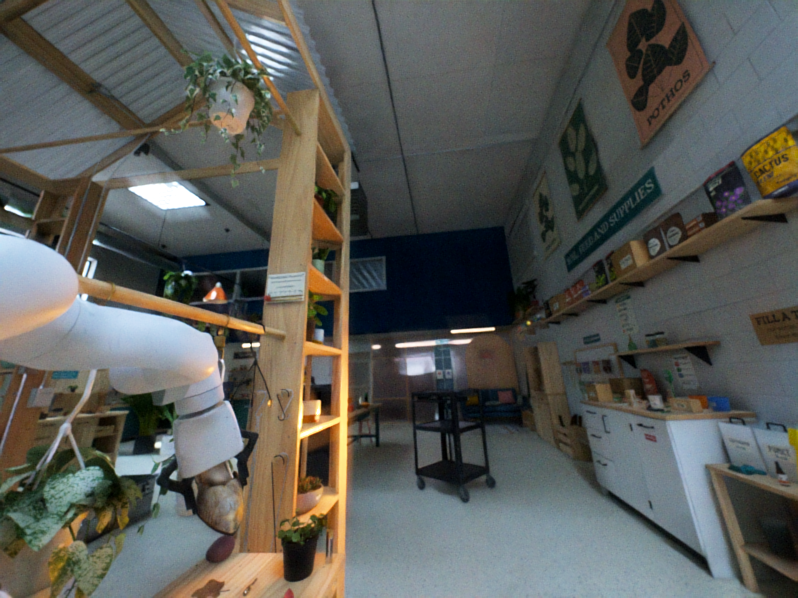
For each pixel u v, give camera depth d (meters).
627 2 2.914
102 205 2.387
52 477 0.468
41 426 4.641
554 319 5.076
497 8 3.596
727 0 2.014
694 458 2.020
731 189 1.918
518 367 8.510
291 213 1.448
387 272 8.891
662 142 2.666
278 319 1.290
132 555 2.404
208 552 0.878
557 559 2.087
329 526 1.538
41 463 0.512
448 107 4.888
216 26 1.809
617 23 3.086
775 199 1.669
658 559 2.034
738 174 1.887
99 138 1.950
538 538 2.362
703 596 1.691
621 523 2.528
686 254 2.376
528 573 1.957
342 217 1.986
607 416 2.866
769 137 1.699
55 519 0.432
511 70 4.340
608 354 3.464
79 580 0.427
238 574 0.831
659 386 2.949
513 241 7.909
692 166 2.383
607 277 3.457
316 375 9.403
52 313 0.277
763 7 1.809
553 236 5.174
